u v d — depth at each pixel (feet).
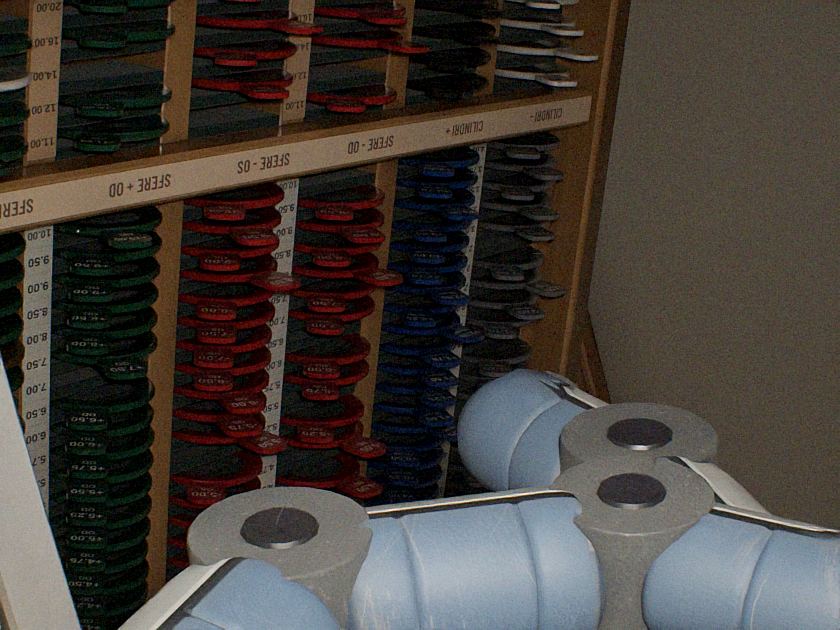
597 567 0.505
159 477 1.764
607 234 2.849
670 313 2.806
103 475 1.586
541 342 2.280
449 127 1.906
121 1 1.445
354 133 1.775
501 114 1.980
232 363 1.687
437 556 0.498
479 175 2.055
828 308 2.615
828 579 0.479
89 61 1.597
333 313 1.857
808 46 2.528
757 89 2.603
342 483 1.935
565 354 2.264
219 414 1.751
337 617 0.493
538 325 2.277
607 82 2.124
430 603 0.495
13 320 1.503
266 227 1.695
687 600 0.498
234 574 0.477
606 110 2.143
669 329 2.815
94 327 1.521
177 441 1.774
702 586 0.495
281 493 0.526
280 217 1.727
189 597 0.467
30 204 1.450
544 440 0.646
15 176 1.449
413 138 1.860
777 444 2.732
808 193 2.590
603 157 2.174
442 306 2.002
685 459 0.608
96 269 1.502
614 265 2.855
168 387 1.731
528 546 0.504
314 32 1.589
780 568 0.487
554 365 2.275
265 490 0.528
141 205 1.564
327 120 1.789
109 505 1.647
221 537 0.502
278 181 1.764
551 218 2.049
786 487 2.739
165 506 1.786
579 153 2.169
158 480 1.764
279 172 1.700
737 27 2.598
